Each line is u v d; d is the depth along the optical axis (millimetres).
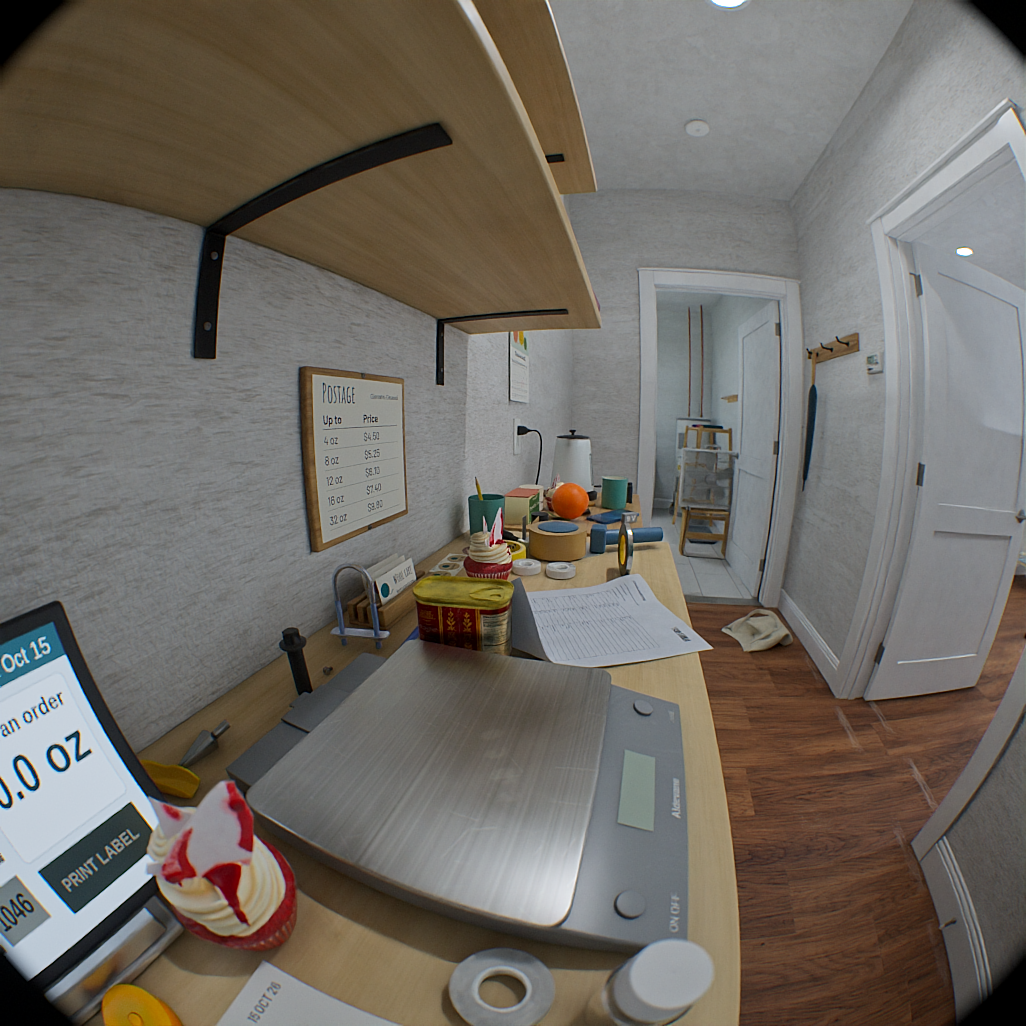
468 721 267
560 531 726
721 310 4118
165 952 64
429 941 130
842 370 1555
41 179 69
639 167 1804
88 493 191
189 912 76
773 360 2202
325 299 429
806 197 1537
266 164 186
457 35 105
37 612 105
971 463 979
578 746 241
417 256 409
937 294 886
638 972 70
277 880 119
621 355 2338
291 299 376
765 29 560
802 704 1394
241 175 189
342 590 515
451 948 127
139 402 228
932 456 1042
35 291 113
